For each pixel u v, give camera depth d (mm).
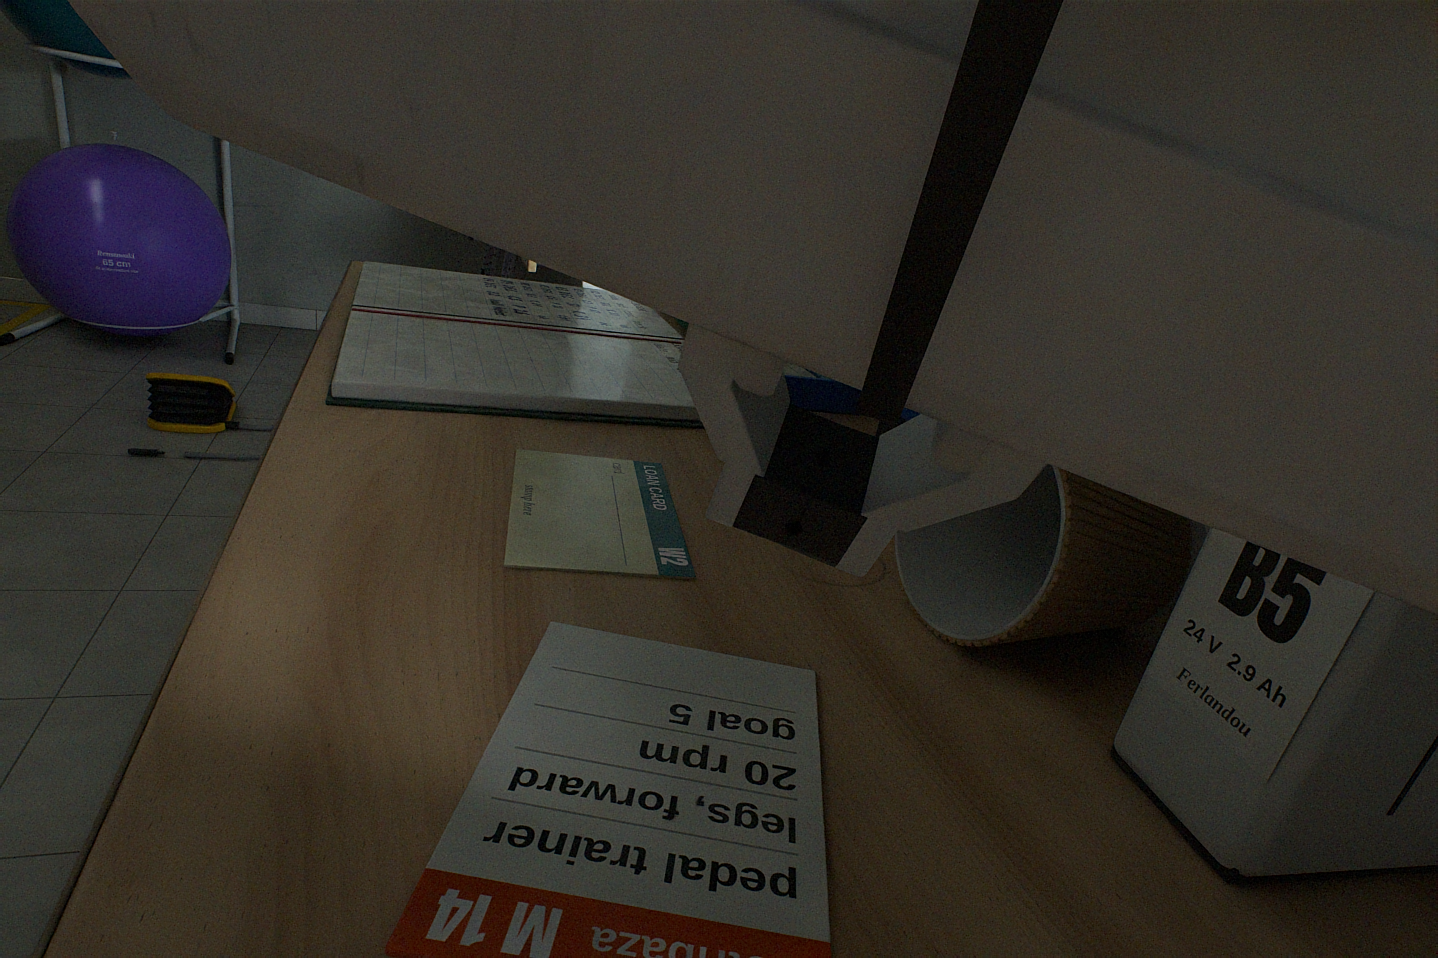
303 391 514
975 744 306
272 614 303
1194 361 86
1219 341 83
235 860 208
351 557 348
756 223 88
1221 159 73
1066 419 95
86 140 2915
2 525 1719
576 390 568
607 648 315
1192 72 69
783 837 243
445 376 545
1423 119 67
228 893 200
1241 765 256
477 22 80
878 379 96
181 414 2273
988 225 81
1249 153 73
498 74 83
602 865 223
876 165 80
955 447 113
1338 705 232
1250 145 72
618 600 355
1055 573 320
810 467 134
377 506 394
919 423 135
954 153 68
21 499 1823
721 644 338
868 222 84
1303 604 240
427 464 448
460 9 80
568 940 201
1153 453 95
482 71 84
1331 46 65
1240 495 96
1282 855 256
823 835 247
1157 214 76
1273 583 250
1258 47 67
